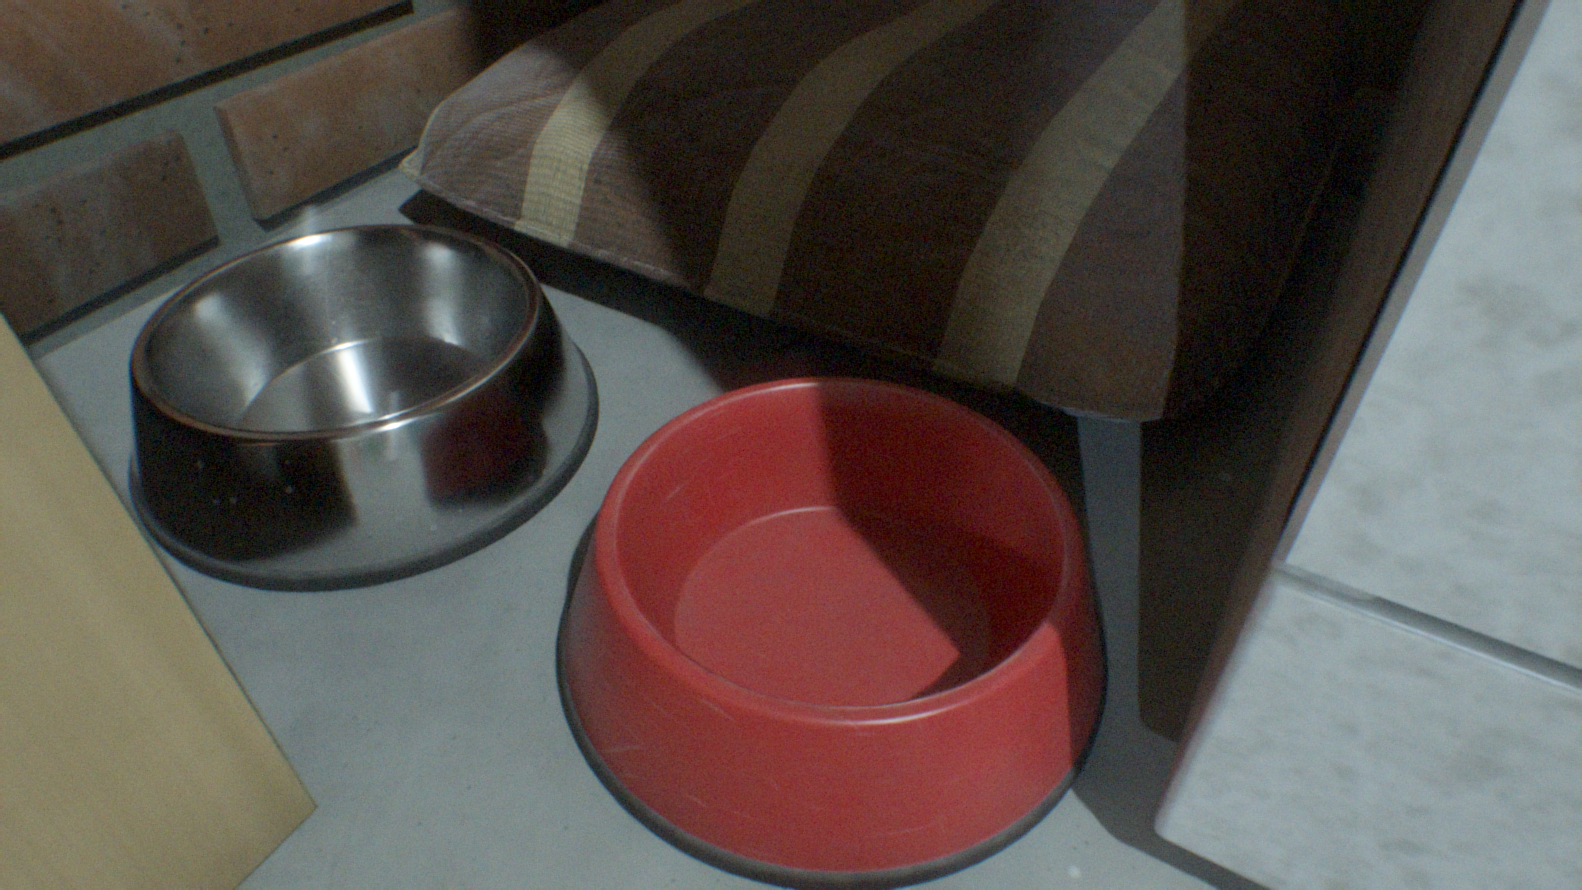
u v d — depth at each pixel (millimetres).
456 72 586
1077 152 406
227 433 323
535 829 281
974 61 449
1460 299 155
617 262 438
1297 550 193
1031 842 281
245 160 492
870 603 333
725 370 440
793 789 256
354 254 423
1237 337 396
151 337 362
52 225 426
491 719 307
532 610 339
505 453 356
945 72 437
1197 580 354
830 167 405
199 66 458
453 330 434
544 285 488
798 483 361
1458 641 191
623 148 436
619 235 439
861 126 414
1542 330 152
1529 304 151
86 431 402
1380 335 166
